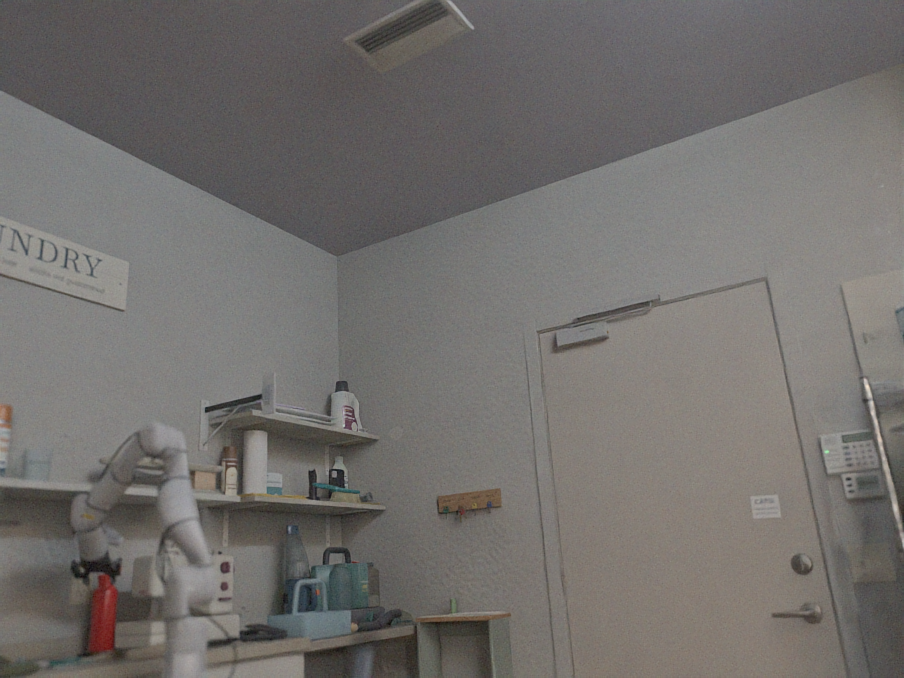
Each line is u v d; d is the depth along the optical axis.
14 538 2.194
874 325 2.448
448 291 3.429
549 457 2.971
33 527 2.248
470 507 3.090
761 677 2.403
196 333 2.951
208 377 2.956
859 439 2.385
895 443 2.340
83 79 2.429
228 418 2.815
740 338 2.685
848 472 2.389
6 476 2.212
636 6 2.262
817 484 2.436
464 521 3.108
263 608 2.945
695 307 2.799
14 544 2.190
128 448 1.966
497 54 2.433
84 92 2.492
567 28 2.336
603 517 2.800
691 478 2.663
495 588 2.964
